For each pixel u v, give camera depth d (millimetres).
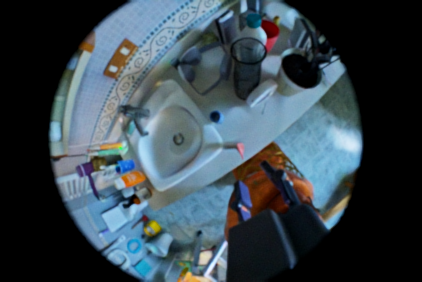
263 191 317
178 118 522
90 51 113
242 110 349
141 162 488
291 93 252
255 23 140
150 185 502
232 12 216
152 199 507
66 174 394
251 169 957
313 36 105
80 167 383
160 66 394
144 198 444
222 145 362
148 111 447
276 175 100
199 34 348
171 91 413
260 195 320
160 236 1575
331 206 764
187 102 392
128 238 1268
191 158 489
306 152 928
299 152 958
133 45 239
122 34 196
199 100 395
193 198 1394
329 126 809
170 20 246
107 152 455
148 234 1565
